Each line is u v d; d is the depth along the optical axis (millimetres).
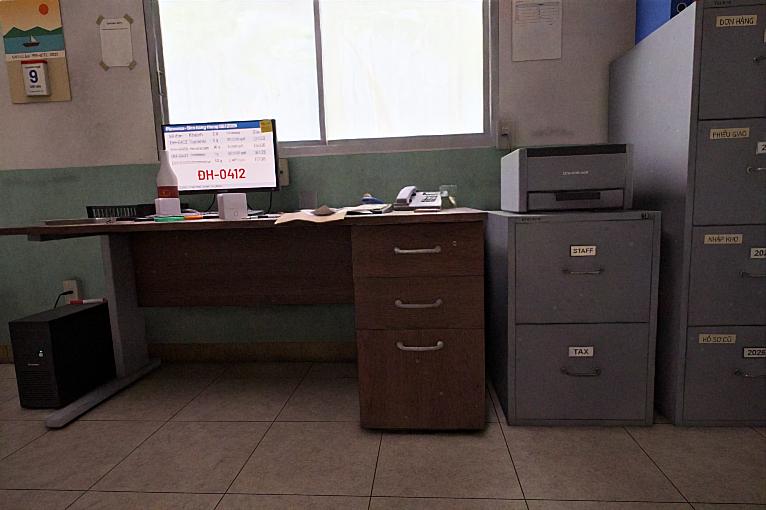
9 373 2204
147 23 2070
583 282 1443
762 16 1302
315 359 2207
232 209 1460
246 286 2018
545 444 1406
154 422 1644
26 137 2181
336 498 1185
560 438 1437
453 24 2004
